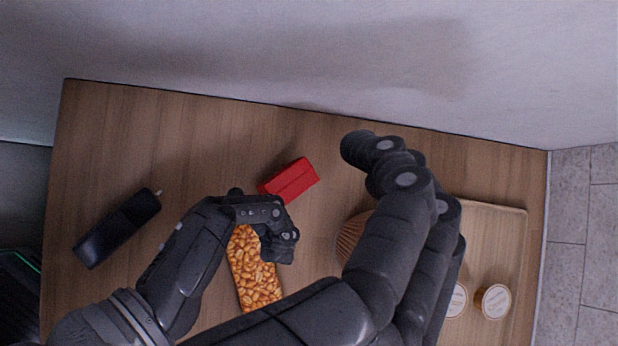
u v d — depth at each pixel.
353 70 0.359
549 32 0.241
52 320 0.423
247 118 0.491
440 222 0.138
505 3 0.217
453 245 0.139
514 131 0.514
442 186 0.553
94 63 0.390
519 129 0.501
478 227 0.560
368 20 0.261
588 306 0.503
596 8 0.202
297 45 0.315
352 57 0.329
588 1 0.198
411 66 0.334
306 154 0.507
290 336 0.090
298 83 0.412
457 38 0.271
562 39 0.247
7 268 0.963
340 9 0.250
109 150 0.450
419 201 0.118
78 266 0.435
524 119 0.452
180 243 0.317
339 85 0.406
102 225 0.395
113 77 0.437
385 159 0.136
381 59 0.326
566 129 0.471
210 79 0.422
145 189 0.409
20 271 0.977
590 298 0.502
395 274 0.103
